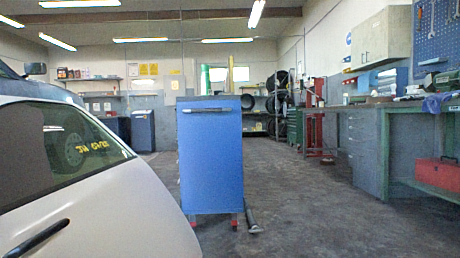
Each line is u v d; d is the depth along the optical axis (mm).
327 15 4902
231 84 2999
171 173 3828
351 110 2817
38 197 706
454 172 2080
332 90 4799
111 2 4981
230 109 1687
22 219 625
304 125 4459
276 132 7252
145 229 999
